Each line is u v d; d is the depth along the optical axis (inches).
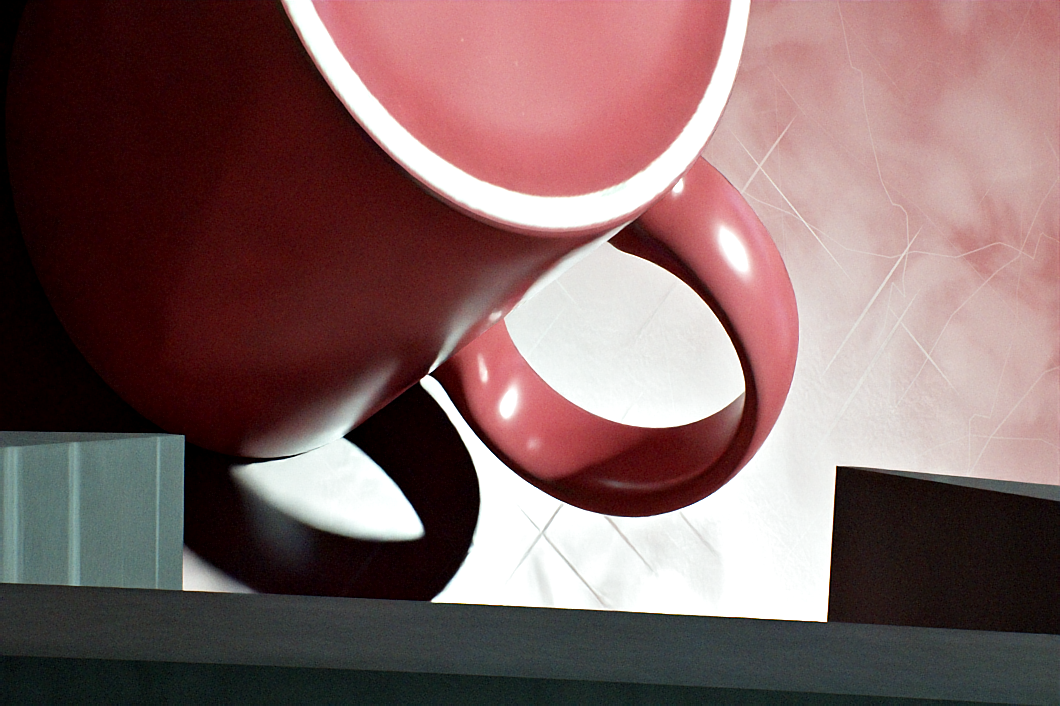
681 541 15.29
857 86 17.14
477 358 13.55
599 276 15.40
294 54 10.09
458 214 10.34
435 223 10.45
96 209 12.19
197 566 13.31
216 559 13.38
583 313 15.26
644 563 15.08
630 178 10.86
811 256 16.50
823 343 16.38
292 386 12.41
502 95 10.63
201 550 13.34
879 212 16.97
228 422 13.01
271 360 12.14
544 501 14.75
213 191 11.18
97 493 4.82
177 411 13.05
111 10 11.52
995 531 4.42
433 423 14.41
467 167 10.36
